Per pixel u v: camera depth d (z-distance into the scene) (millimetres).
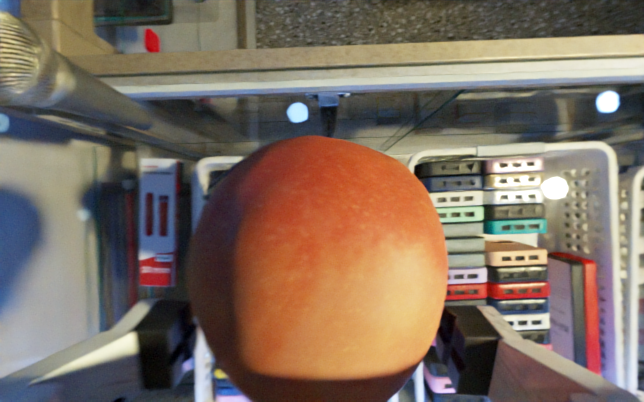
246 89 321
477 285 396
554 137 1242
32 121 450
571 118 1240
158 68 311
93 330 553
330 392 66
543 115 1242
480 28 1242
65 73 197
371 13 1249
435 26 1246
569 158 450
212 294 73
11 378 62
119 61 312
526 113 1243
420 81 317
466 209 395
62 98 202
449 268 404
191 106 642
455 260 398
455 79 316
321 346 63
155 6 755
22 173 433
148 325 80
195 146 1108
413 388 1265
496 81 319
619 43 303
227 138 847
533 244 484
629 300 399
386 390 72
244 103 1073
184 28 1104
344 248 65
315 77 319
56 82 194
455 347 84
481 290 396
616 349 399
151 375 81
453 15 1244
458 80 316
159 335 78
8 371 406
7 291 408
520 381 75
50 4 314
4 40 160
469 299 400
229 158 404
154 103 492
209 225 80
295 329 63
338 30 1253
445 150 398
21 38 166
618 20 1232
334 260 64
